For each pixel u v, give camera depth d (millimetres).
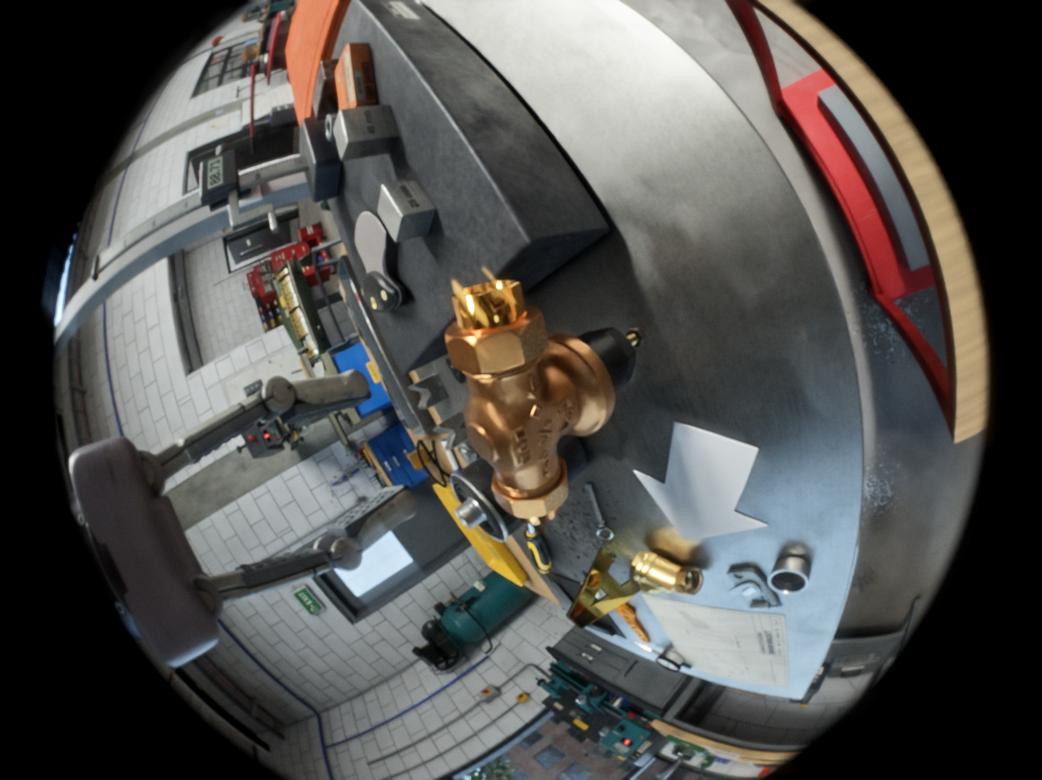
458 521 961
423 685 2085
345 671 2042
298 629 1968
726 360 171
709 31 384
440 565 2989
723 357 172
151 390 1631
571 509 394
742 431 179
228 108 2081
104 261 96
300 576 64
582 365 145
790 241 112
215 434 57
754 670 232
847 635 620
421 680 2164
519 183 144
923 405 378
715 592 251
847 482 122
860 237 377
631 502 298
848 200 355
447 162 150
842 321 104
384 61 139
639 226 175
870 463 582
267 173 236
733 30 330
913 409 416
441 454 811
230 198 201
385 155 194
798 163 478
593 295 228
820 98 230
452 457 709
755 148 100
